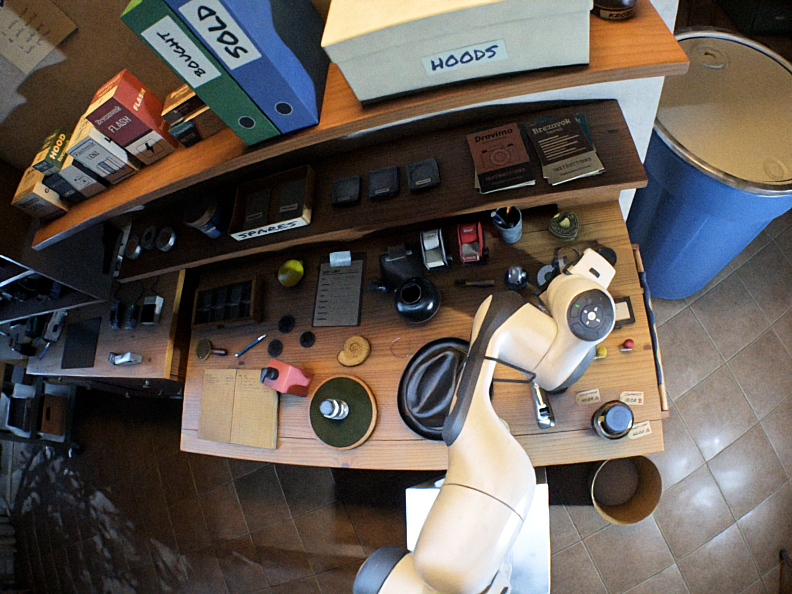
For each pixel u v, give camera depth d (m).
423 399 0.949
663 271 1.361
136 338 1.407
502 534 0.381
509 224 1.007
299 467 1.909
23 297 1.353
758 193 0.731
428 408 0.927
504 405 0.977
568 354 0.534
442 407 0.910
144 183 0.659
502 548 0.377
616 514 1.257
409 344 1.118
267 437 1.141
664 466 1.374
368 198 0.844
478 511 0.391
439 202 0.782
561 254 1.059
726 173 0.759
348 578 1.629
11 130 0.704
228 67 0.431
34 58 0.544
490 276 1.107
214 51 0.406
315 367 1.191
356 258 1.270
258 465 1.985
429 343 1.084
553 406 0.935
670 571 1.202
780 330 1.350
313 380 1.178
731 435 1.305
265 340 1.285
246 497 1.941
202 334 1.392
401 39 0.413
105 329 1.506
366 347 1.140
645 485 1.294
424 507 1.034
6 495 2.772
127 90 0.546
